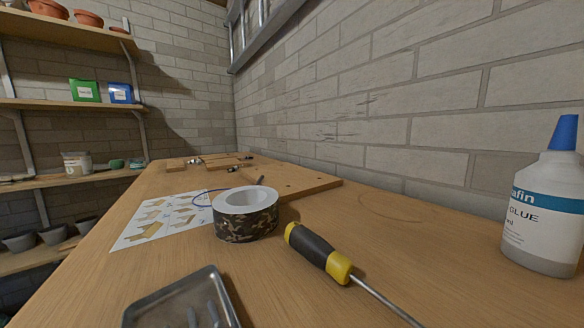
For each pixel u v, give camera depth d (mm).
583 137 230
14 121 889
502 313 149
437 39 344
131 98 1025
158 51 1207
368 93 478
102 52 1051
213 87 1448
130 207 378
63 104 806
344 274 172
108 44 959
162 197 430
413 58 381
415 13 370
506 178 289
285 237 234
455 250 226
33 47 904
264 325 144
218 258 221
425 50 362
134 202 404
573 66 231
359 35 482
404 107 407
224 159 876
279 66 853
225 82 1501
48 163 979
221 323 134
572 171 171
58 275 200
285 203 381
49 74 944
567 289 170
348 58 520
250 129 1285
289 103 812
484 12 290
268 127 1027
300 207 360
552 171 179
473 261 207
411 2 374
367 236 259
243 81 1304
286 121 851
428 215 316
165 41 1223
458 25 318
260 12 842
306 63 682
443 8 332
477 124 310
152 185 531
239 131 1521
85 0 987
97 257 227
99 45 967
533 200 187
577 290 168
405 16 386
